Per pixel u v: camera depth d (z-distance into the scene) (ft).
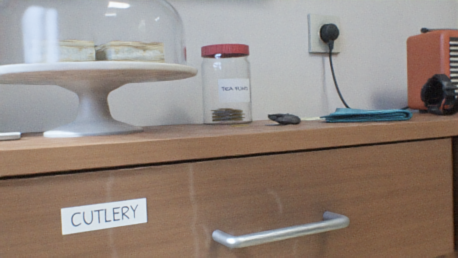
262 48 3.274
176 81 2.986
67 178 1.370
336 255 1.844
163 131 2.016
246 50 2.556
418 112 3.704
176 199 1.529
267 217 1.692
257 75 3.260
